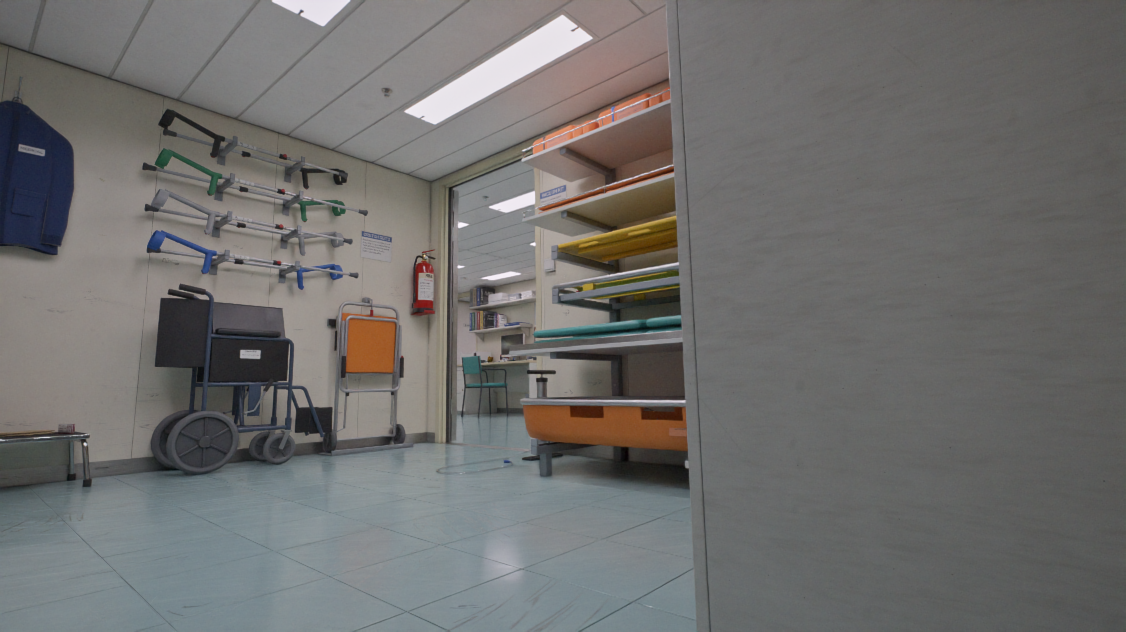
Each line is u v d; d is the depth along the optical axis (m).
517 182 4.382
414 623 0.934
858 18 0.596
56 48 2.585
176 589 1.115
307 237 3.456
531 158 2.923
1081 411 0.451
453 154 3.836
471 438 4.298
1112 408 0.439
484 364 7.824
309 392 3.443
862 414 0.557
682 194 0.723
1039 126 0.486
